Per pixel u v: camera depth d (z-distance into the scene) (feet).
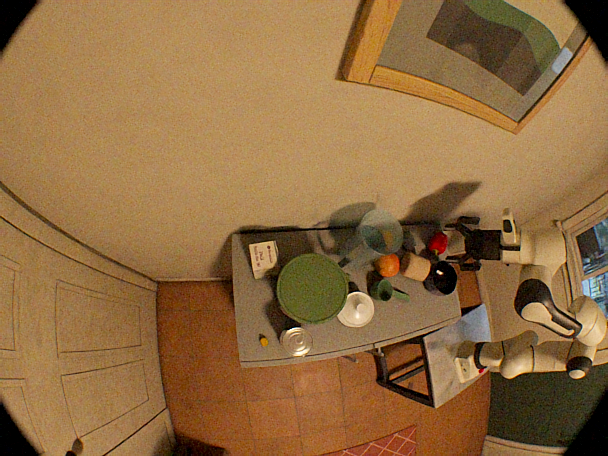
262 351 1.891
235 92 0.872
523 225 3.964
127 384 2.303
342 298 1.712
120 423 1.677
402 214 2.427
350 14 0.570
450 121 1.105
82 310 1.822
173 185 1.436
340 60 0.772
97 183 1.197
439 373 2.511
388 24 0.541
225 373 3.881
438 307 2.292
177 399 3.426
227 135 1.113
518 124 0.941
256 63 0.752
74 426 0.832
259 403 3.725
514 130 0.997
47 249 1.354
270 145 1.239
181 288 4.406
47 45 0.257
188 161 1.244
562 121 0.856
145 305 3.646
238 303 2.031
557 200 2.687
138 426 2.049
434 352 2.637
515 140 1.205
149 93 0.751
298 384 4.009
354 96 0.962
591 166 1.384
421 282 2.384
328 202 1.977
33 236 1.129
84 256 2.021
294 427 3.584
